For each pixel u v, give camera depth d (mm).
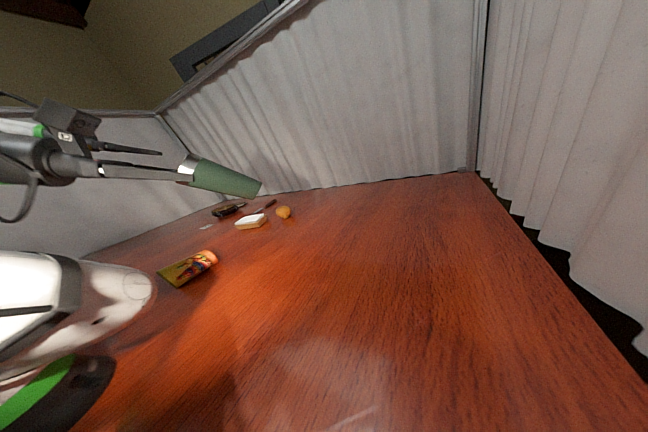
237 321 345
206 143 1406
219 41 1052
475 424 167
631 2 171
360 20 683
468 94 697
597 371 179
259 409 214
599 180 242
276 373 246
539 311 239
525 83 375
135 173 309
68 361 274
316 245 541
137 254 872
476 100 670
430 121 792
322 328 290
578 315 225
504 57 501
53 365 257
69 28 1389
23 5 1177
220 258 615
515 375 190
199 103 1194
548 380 181
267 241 651
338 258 454
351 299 329
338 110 920
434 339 238
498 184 596
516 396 176
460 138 801
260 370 254
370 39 704
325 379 226
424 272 346
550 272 286
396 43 685
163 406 242
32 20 1258
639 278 192
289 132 1103
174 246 850
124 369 308
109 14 1299
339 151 1035
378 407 192
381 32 687
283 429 194
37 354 167
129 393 268
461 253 369
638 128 190
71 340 182
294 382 231
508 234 388
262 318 337
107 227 1170
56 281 167
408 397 194
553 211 304
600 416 155
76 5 1344
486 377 193
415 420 178
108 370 301
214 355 292
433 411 180
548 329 219
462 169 829
